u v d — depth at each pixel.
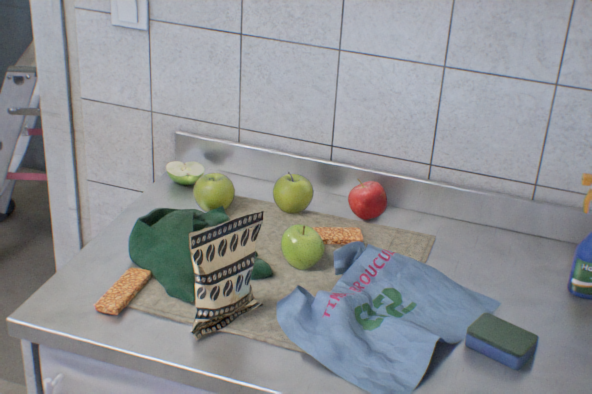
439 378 1.300
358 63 1.657
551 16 1.502
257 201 1.738
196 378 1.296
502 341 1.334
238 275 1.348
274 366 1.306
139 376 1.365
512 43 1.544
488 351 1.343
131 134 1.905
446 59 1.597
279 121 1.769
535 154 1.622
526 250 1.632
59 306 1.410
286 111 1.754
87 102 1.905
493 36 1.550
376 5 1.595
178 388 1.347
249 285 1.378
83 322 1.376
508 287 1.521
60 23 1.830
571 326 1.430
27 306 1.406
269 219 1.679
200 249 1.301
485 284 1.526
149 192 1.757
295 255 1.496
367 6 1.601
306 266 1.515
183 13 1.732
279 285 1.485
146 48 1.795
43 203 3.510
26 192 3.582
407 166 1.720
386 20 1.601
